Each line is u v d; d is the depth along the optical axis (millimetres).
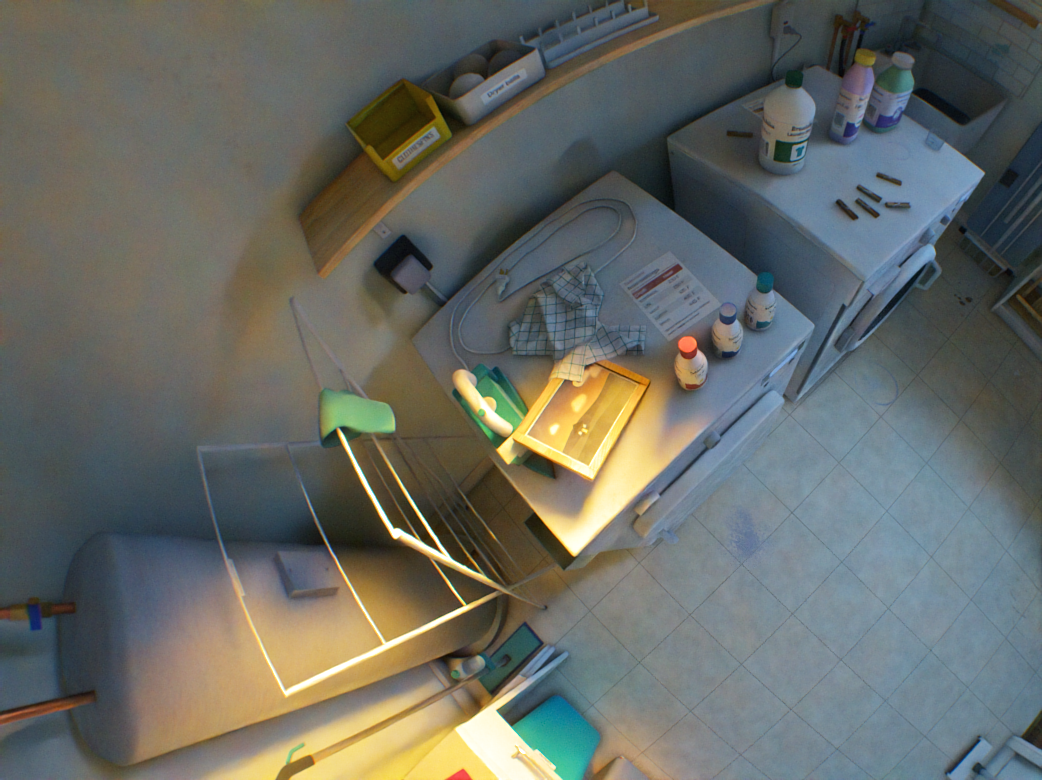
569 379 767
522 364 825
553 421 732
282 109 297
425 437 1188
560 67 509
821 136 966
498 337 837
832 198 918
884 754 1551
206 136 220
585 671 1613
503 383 792
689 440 800
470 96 433
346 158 467
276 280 503
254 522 763
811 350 1339
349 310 716
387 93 413
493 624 1634
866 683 1617
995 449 1816
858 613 1675
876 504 1762
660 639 1647
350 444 979
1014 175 1457
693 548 1719
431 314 943
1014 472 1797
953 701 1595
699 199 1108
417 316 907
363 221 448
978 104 1364
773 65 1011
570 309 835
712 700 1600
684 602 1677
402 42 372
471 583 1490
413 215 691
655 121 989
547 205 978
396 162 433
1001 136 1437
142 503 387
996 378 1886
